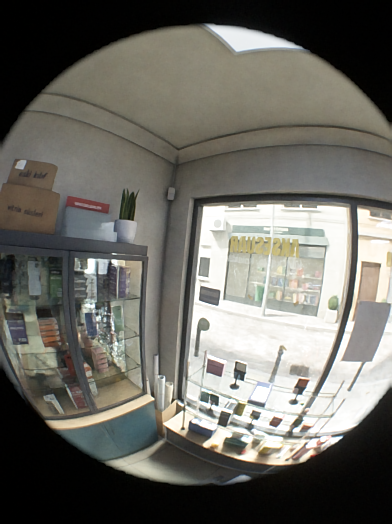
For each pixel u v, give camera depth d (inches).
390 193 21.78
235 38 9.55
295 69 14.43
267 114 32.29
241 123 38.26
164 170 56.49
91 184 36.82
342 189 30.71
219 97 29.26
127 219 41.49
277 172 40.27
